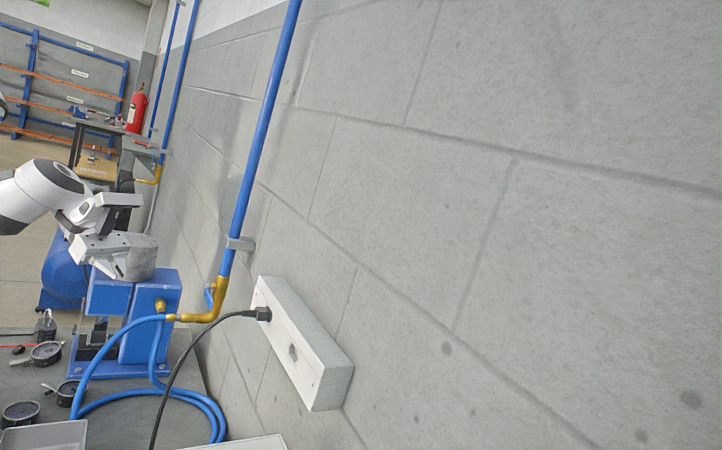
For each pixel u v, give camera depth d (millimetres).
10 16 6424
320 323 650
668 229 281
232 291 1037
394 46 605
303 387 562
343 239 634
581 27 360
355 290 585
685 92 286
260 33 1219
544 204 363
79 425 697
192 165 1764
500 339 377
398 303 503
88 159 5614
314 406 539
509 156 402
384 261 540
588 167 335
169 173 2301
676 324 268
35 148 6335
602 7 347
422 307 468
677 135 286
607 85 333
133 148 2551
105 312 935
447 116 486
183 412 930
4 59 6531
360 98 662
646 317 283
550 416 327
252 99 1171
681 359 263
